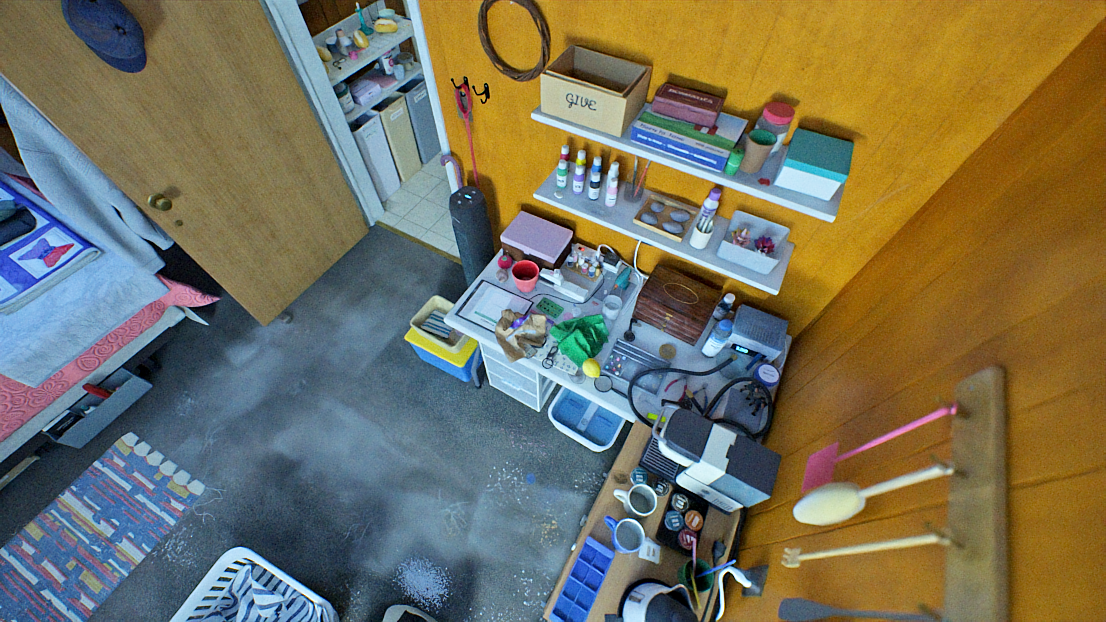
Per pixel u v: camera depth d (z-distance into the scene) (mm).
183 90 1702
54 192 1552
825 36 960
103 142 1560
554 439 2177
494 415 2244
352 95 2621
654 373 1566
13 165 2858
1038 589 432
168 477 2061
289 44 2006
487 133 1708
